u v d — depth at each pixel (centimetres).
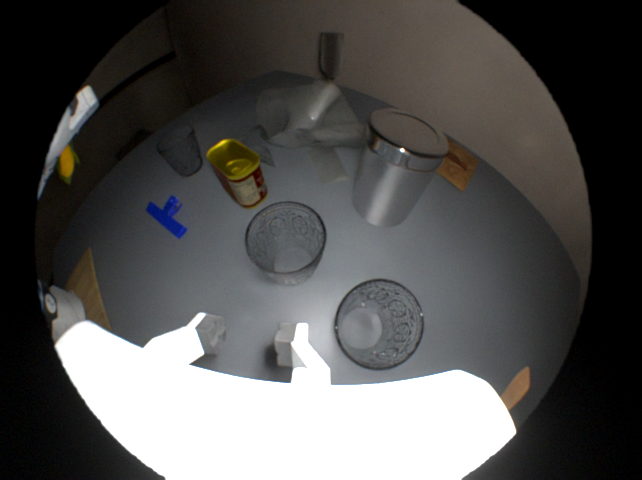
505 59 20.0
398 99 58.2
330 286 27.7
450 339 23.4
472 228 31.8
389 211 27.7
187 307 26.0
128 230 32.3
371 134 20.6
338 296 27.0
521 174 41.3
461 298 26.1
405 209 27.4
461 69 34.7
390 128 20.5
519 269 27.5
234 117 48.7
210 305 26.3
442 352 22.7
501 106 33.3
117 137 126.9
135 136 141.4
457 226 32.0
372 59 51.6
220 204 34.3
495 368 20.0
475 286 26.8
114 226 33.0
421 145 19.2
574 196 23.6
